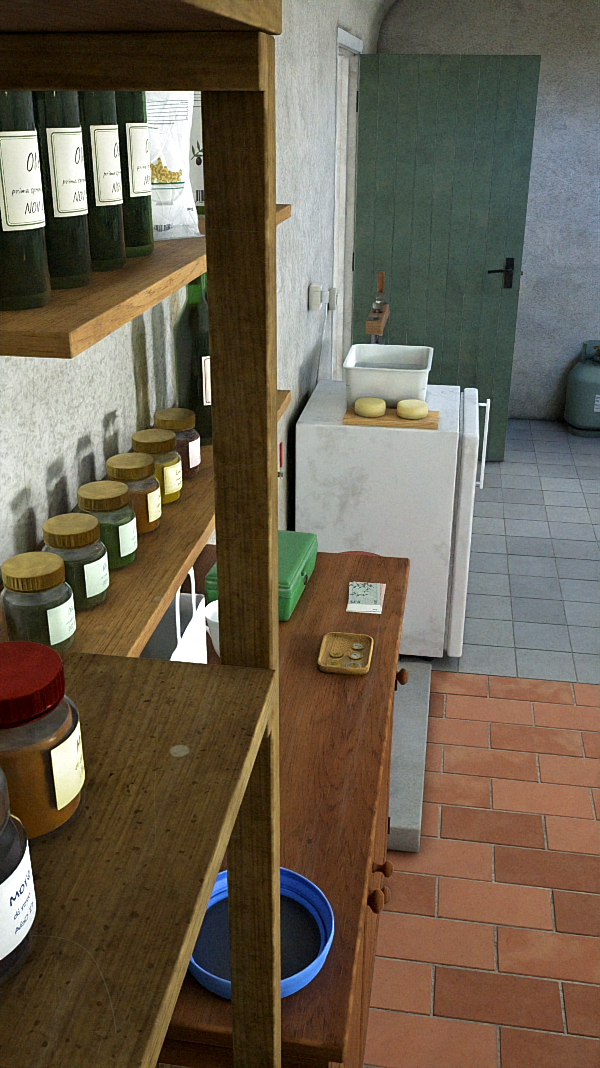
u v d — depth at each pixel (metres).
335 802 1.364
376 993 2.152
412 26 5.267
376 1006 2.121
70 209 0.961
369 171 4.710
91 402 1.419
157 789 0.586
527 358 5.872
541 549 4.282
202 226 1.477
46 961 0.469
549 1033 2.063
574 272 5.637
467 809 2.712
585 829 2.638
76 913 0.497
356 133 4.689
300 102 3.006
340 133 4.695
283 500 3.191
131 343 1.579
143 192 1.166
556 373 5.881
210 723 0.649
